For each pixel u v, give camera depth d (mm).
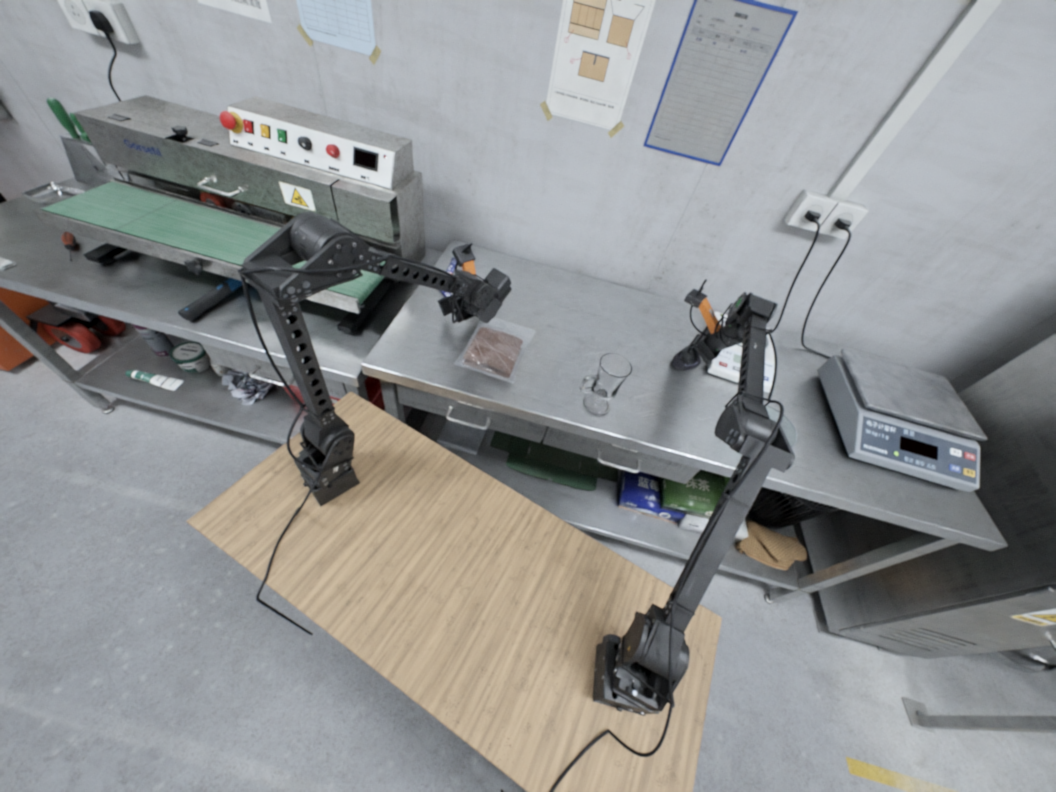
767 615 1513
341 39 1072
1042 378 1052
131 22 1156
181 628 1198
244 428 1433
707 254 1280
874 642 1403
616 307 1277
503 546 850
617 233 1293
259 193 1055
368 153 998
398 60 1079
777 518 1453
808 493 938
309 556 775
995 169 981
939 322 1282
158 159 1048
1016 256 1105
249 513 808
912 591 1216
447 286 796
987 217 1054
